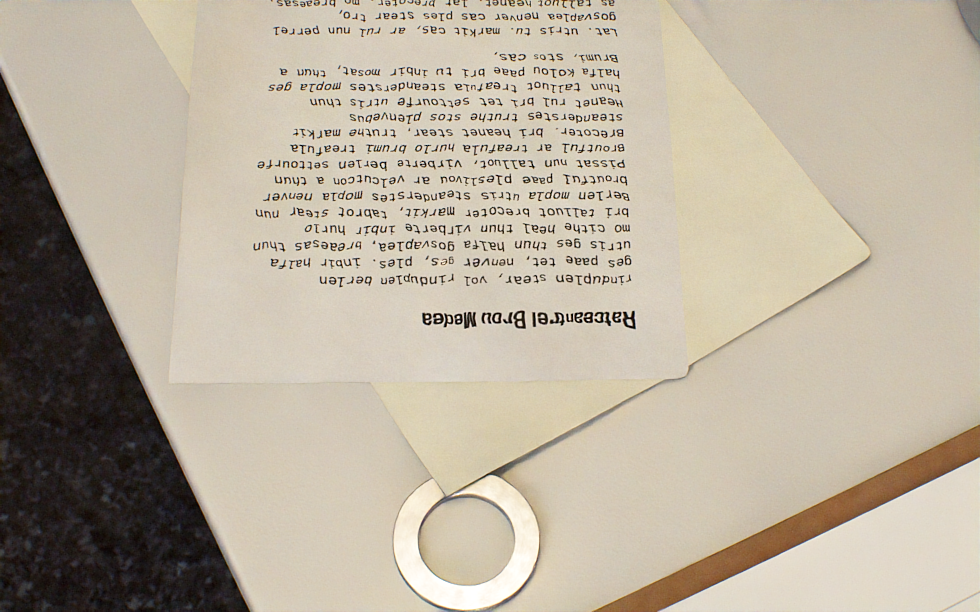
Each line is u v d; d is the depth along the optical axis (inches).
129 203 19.70
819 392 18.90
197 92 20.19
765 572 17.76
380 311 19.12
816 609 17.59
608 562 17.94
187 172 19.79
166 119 20.23
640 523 18.15
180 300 19.13
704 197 19.94
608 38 20.89
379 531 18.02
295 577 17.76
